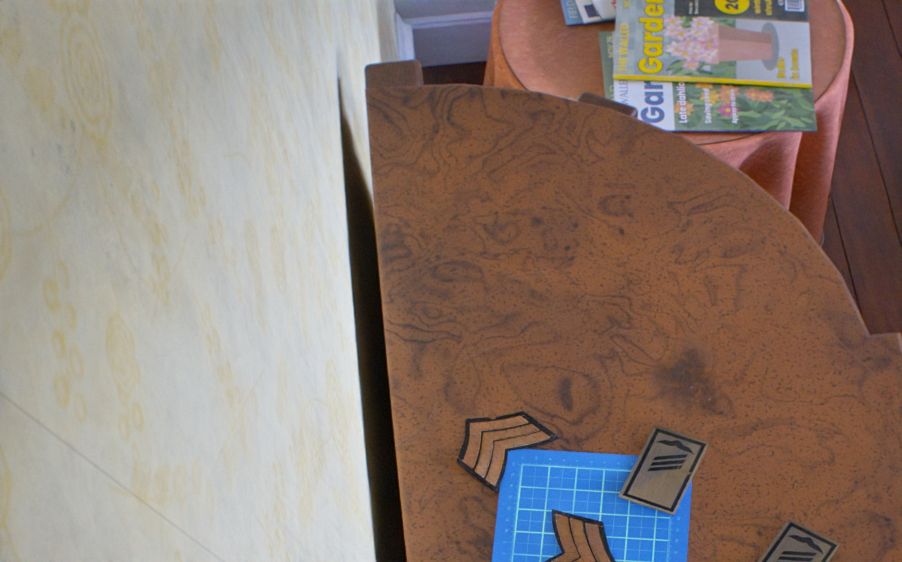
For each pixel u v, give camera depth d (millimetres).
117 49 522
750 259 1270
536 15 1915
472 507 1197
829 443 1217
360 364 1267
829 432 1220
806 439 1218
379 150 1302
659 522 1192
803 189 2164
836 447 1216
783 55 1870
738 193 1291
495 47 1898
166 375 559
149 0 580
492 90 1324
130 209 526
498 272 1263
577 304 1254
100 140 490
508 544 1185
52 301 423
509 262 1266
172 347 574
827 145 2025
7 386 376
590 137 1308
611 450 1213
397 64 1334
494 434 1213
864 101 2626
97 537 444
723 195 1290
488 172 1295
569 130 1310
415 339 1243
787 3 1894
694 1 1891
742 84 1858
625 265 1266
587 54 1894
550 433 1214
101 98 495
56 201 434
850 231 2537
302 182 1019
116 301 496
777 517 1197
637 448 1214
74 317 444
